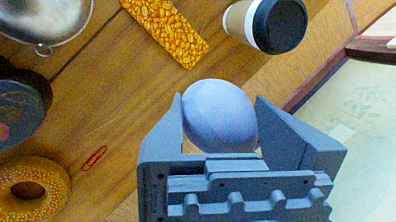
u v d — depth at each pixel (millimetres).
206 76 347
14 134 235
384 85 1121
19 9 205
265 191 107
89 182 348
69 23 236
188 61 313
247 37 262
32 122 237
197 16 308
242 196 107
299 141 138
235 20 275
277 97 1331
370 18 1343
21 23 217
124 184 371
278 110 165
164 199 118
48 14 217
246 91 1240
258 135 188
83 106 302
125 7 263
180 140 122
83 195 353
